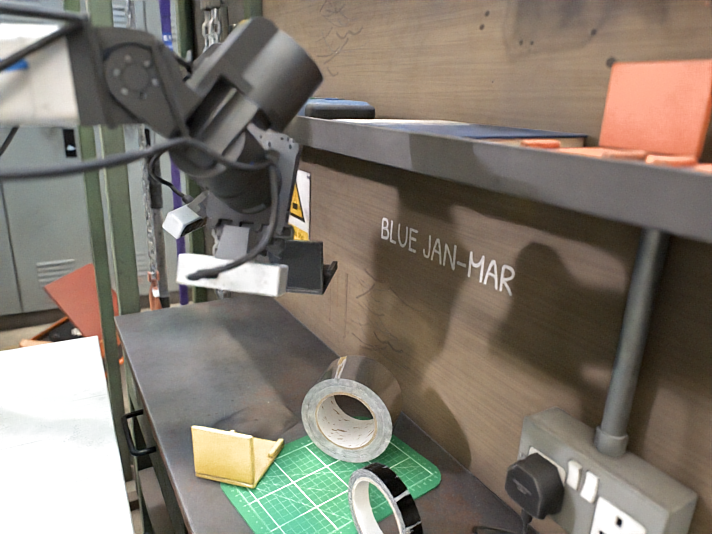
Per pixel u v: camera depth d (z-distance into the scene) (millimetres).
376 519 600
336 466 682
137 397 1026
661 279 437
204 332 1046
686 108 362
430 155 421
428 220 694
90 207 1572
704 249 405
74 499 590
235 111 370
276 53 372
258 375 897
